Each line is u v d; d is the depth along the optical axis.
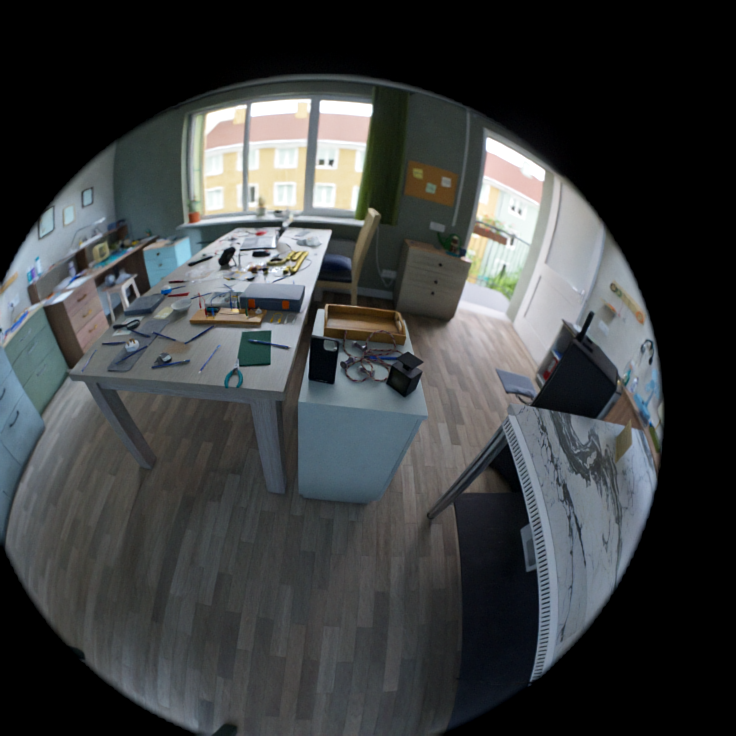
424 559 1.172
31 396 1.371
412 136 1.468
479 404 1.897
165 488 1.329
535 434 0.660
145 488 1.311
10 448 1.015
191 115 1.259
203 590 1.014
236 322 1.010
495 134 1.090
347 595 1.059
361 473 1.122
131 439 1.183
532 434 0.659
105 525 1.124
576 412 0.899
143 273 2.713
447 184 1.802
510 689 0.456
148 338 0.944
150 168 1.688
